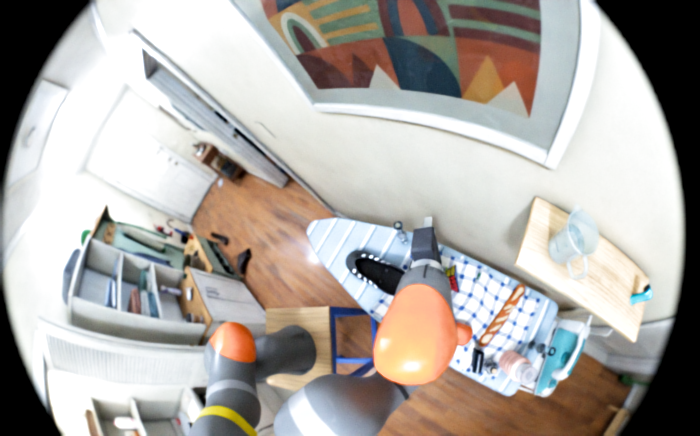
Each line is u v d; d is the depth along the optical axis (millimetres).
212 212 3306
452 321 263
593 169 139
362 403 220
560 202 247
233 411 261
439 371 213
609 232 165
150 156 2511
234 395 315
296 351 727
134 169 2348
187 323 1088
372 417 206
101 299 754
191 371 912
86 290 657
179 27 279
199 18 245
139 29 254
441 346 222
